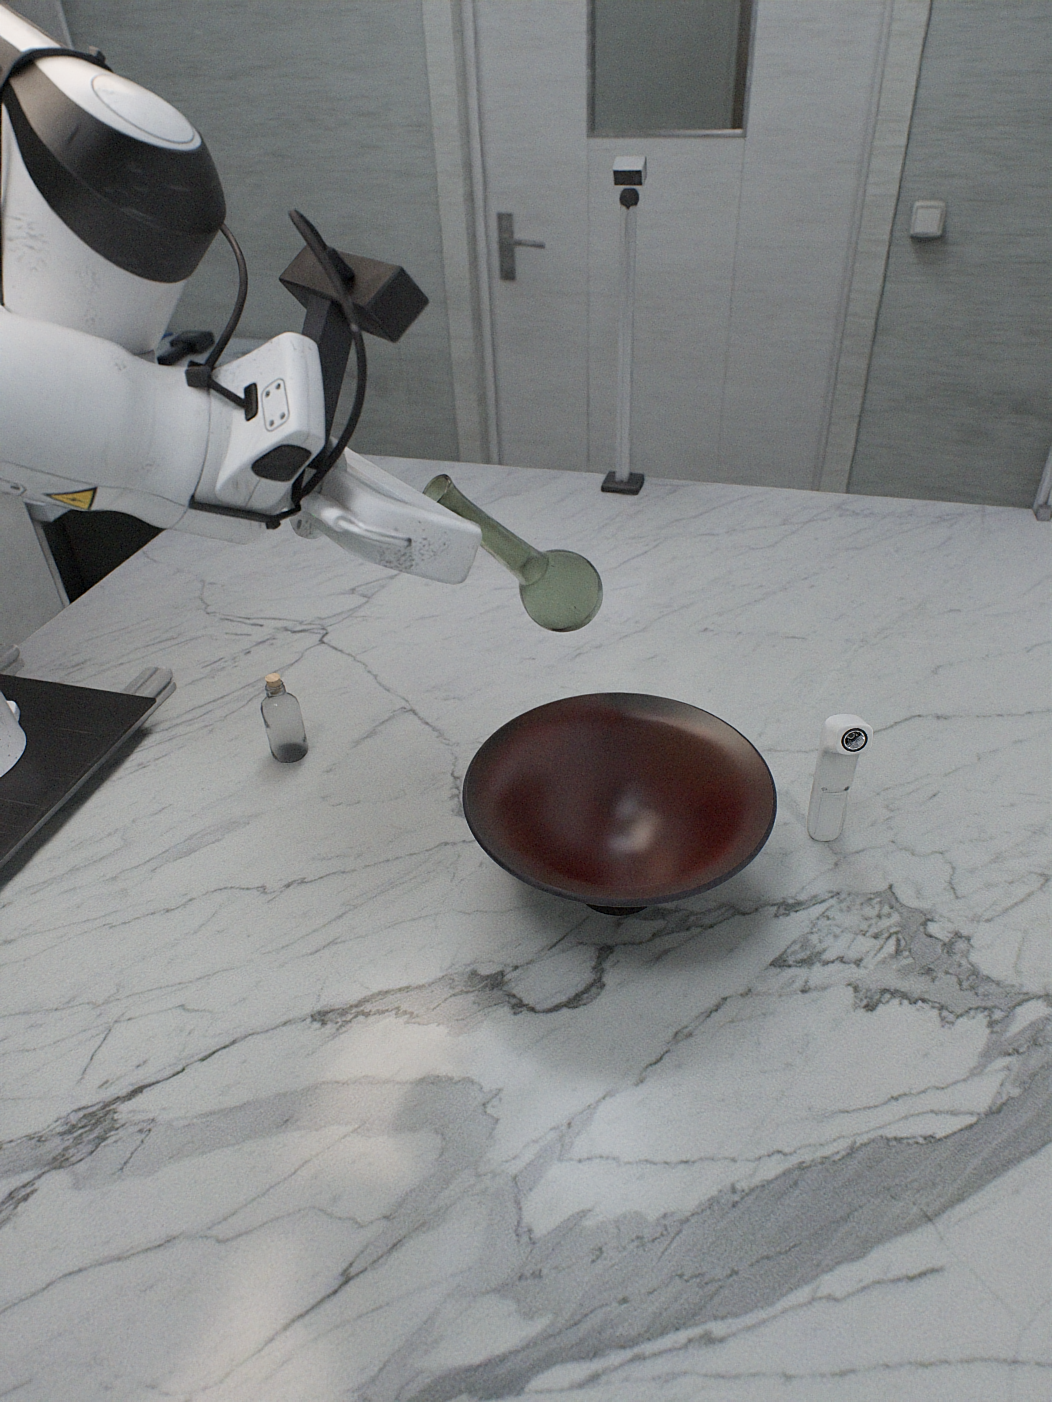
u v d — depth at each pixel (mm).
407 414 2796
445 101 2276
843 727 809
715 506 1495
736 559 1356
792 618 1227
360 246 2549
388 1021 769
